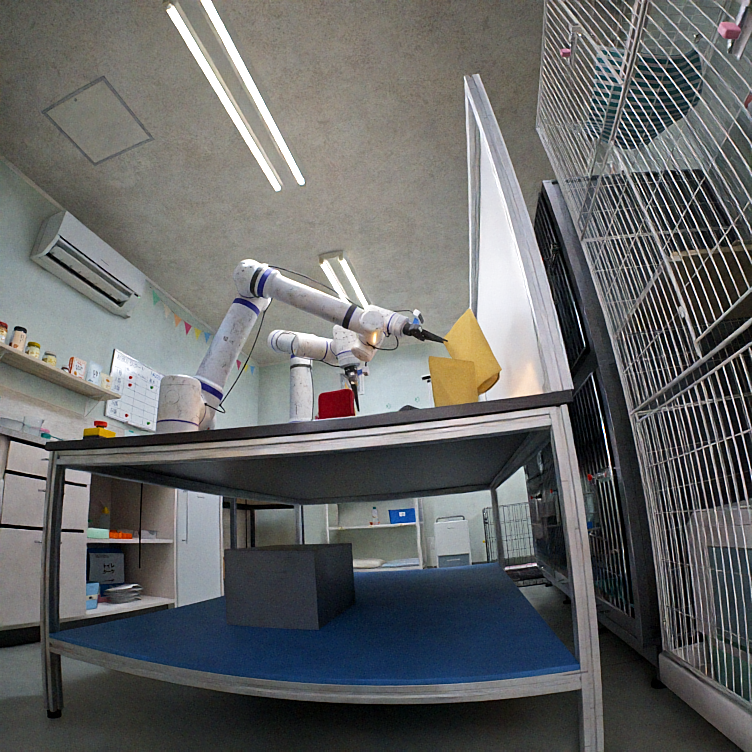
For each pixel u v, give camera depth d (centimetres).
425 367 455.8
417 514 369.1
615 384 106.0
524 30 152.5
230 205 249.7
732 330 102.7
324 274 333.4
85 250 220.3
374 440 81.3
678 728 58.7
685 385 101.3
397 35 155.9
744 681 51.5
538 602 203.9
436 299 382.9
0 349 164.5
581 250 121.4
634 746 57.5
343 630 103.4
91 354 245.5
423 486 222.1
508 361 153.9
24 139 171.1
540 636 80.2
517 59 167.0
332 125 201.4
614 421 101.5
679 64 84.6
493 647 77.8
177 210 246.8
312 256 309.6
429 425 80.4
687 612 82.0
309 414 236.2
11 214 185.8
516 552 372.8
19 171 188.4
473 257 201.9
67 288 228.6
